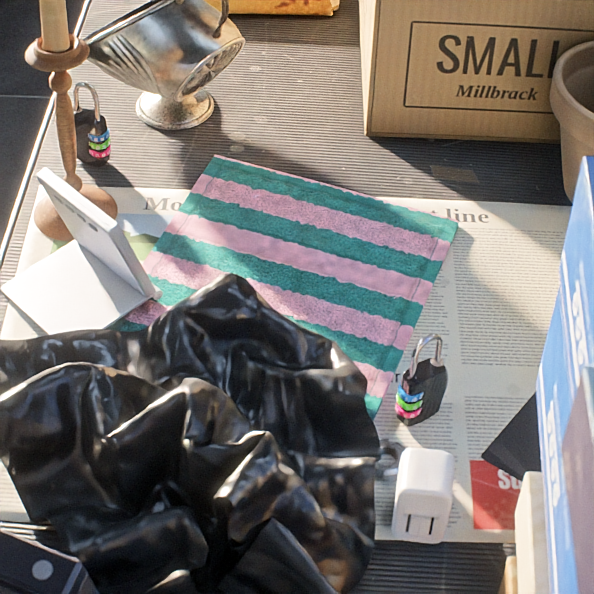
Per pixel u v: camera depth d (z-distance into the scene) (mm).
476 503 738
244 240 883
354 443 743
